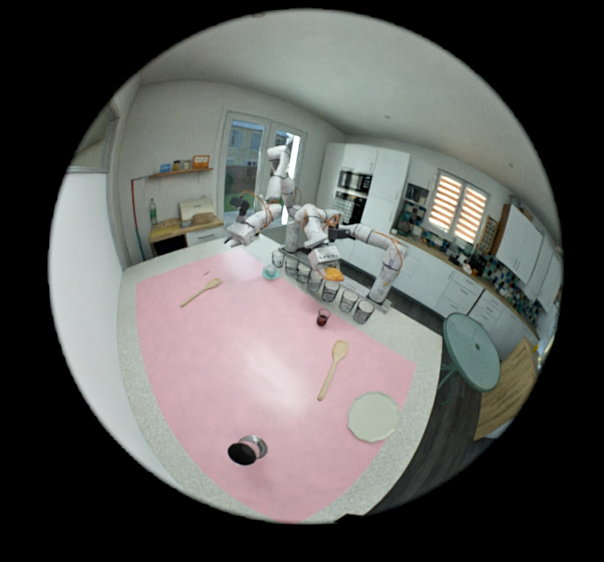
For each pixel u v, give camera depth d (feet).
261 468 0.516
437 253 5.994
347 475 0.475
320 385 1.447
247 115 4.053
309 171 8.041
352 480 0.403
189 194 4.320
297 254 3.765
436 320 6.172
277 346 1.820
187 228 3.624
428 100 1.819
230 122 3.821
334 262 2.074
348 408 1.209
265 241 4.444
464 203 5.150
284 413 1.112
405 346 1.996
